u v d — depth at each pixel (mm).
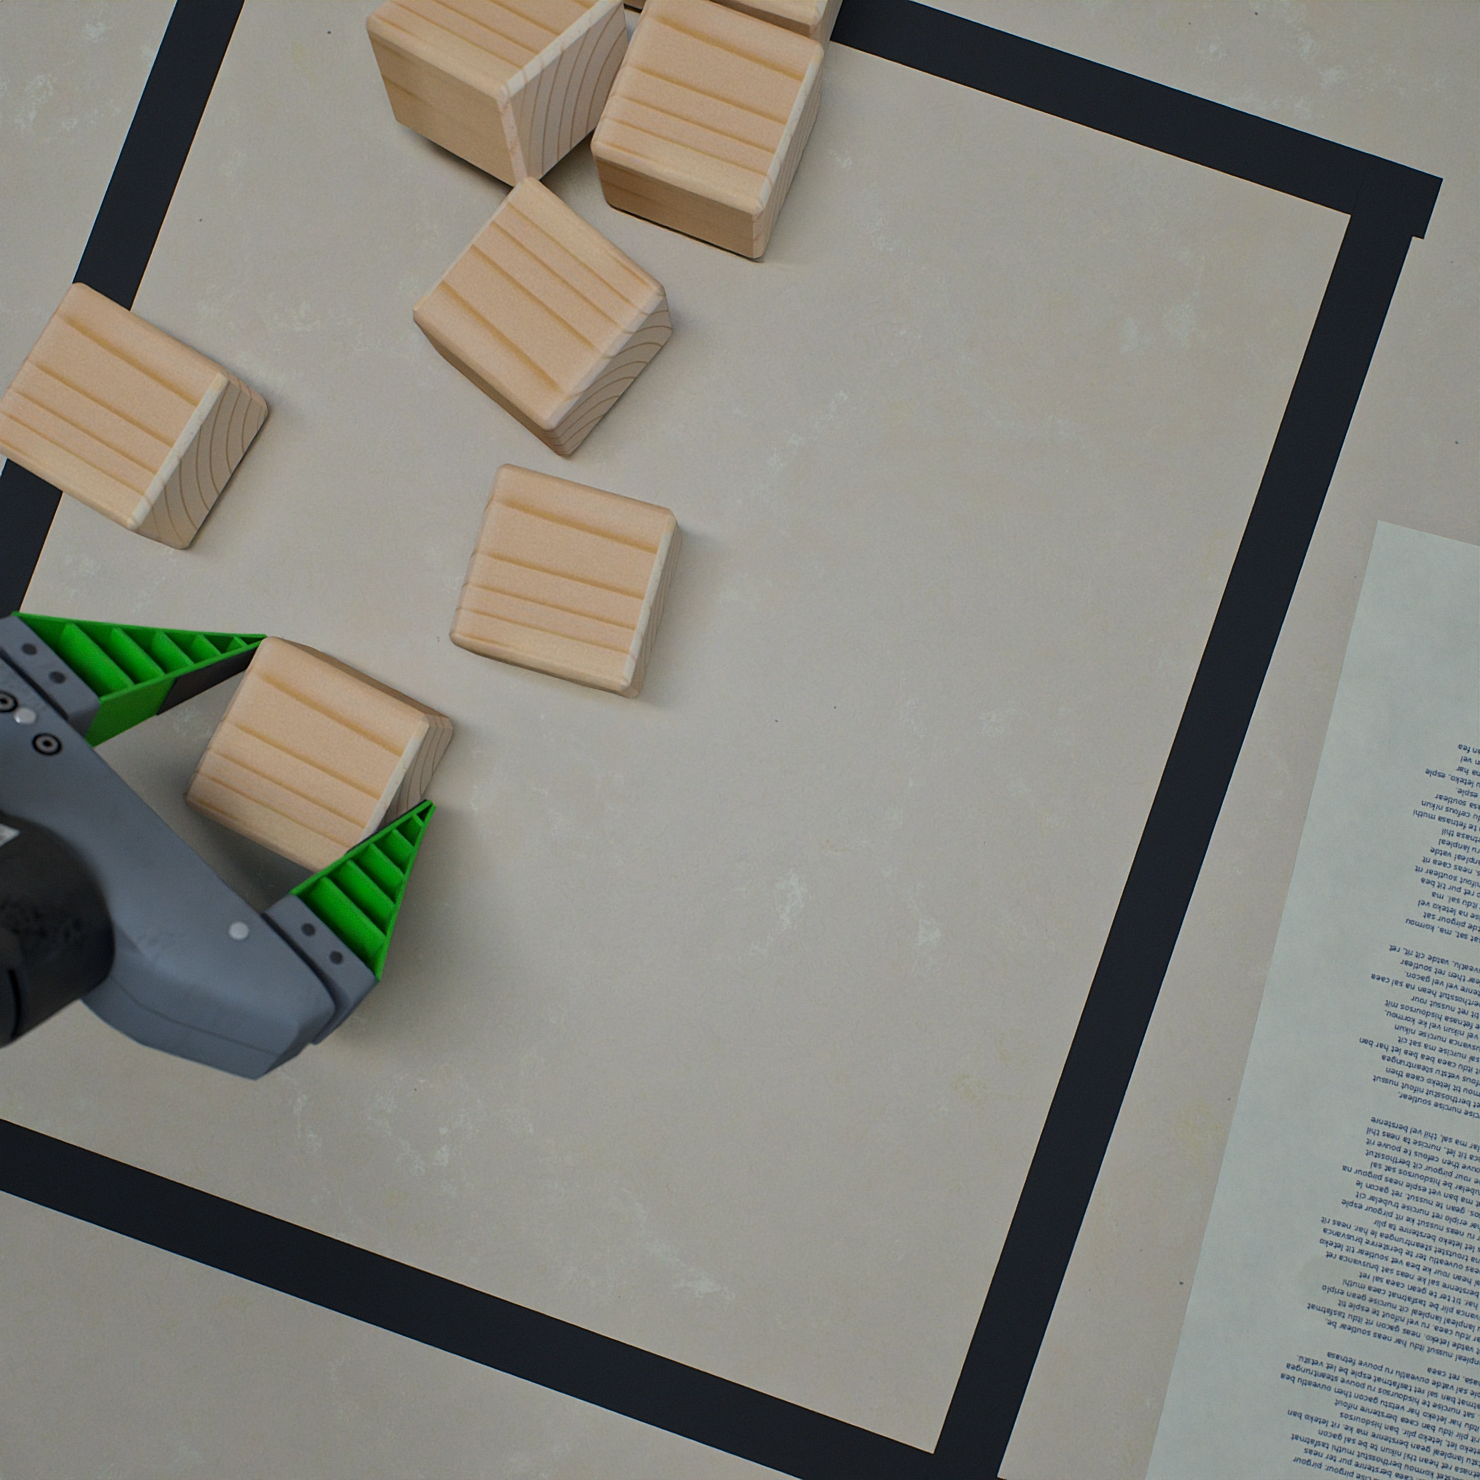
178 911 356
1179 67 506
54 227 507
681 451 502
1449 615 497
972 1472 486
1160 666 497
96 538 502
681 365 503
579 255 456
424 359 504
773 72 458
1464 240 503
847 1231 490
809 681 498
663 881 496
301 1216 492
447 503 501
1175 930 493
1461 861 494
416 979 495
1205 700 496
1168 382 501
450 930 495
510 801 497
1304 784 495
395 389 503
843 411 502
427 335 469
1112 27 507
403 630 500
